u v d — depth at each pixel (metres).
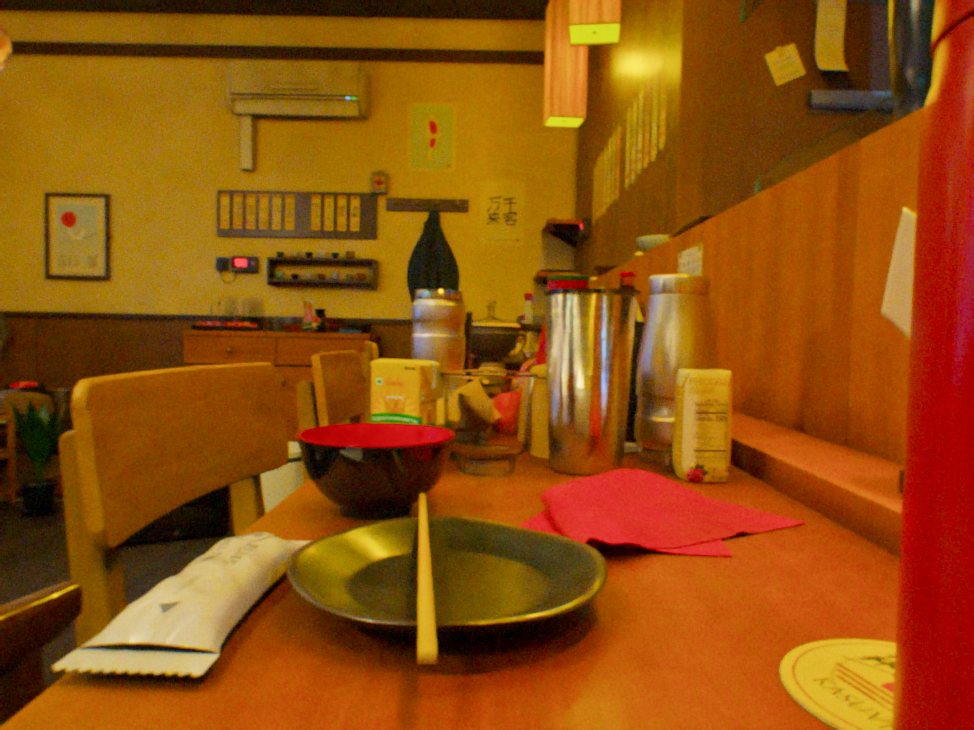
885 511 0.456
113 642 0.277
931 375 0.160
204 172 4.670
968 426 0.150
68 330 4.722
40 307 4.715
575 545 0.380
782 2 2.065
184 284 4.704
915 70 0.676
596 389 0.660
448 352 1.062
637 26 2.733
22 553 2.700
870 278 0.659
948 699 0.154
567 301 0.661
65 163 4.671
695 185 2.090
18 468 4.257
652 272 1.562
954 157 0.154
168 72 4.641
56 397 4.200
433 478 0.500
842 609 0.351
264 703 0.252
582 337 0.657
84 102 4.652
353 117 4.617
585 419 0.664
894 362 0.617
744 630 0.323
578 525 0.441
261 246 4.690
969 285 0.150
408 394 0.657
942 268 0.157
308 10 4.532
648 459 0.745
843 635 0.320
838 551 0.447
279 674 0.274
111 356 4.728
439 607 0.319
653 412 0.735
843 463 0.604
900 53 0.688
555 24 3.444
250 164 4.602
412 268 4.687
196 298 4.708
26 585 2.371
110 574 0.662
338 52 4.611
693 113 2.081
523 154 4.655
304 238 4.687
